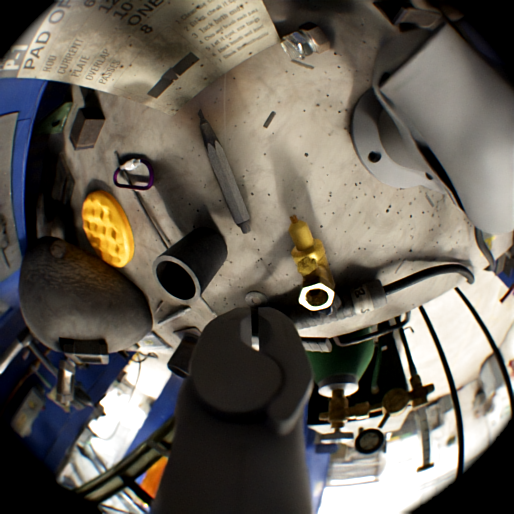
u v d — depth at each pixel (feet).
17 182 0.290
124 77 0.294
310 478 2.601
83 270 0.775
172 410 6.922
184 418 0.178
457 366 4.419
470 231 0.442
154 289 1.035
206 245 0.647
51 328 0.519
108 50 0.182
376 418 0.900
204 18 0.222
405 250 0.577
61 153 0.773
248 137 0.559
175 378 9.415
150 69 0.319
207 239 0.675
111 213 0.773
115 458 9.683
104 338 0.757
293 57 0.364
